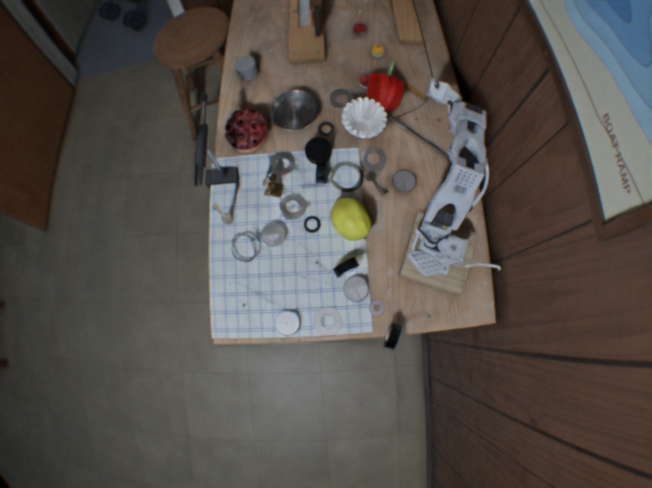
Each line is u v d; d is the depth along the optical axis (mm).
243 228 794
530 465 573
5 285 1486
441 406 1246
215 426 1408
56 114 1600
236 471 1360
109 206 1615
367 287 757
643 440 287
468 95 883
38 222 1485
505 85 676
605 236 403
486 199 844
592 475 373
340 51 907
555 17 442
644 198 329
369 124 854
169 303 1524
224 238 787
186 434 1390
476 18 747
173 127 1717
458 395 1063
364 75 852
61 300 1495
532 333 634
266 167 826
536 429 577
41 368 1400
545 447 532
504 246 760
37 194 1475
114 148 1687
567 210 516
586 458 402
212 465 1361
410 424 1439
